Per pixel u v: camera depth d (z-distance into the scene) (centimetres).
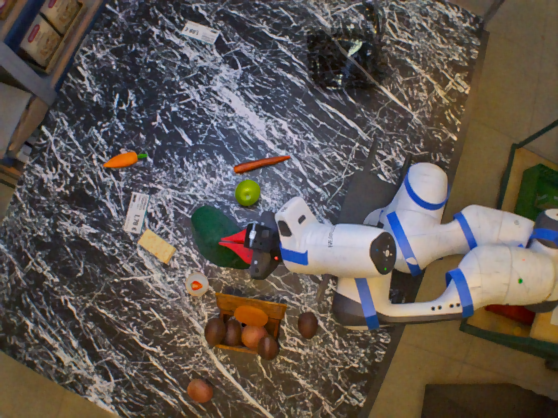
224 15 154.0
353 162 145.8
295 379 135.7
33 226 142.9
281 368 136.2
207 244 99.7
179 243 142.1
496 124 235.0
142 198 144.1
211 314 138.8
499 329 198.8
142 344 137.3
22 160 167.6
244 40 152.4
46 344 136.9
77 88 150.2
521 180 209.6
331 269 77.0
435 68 151.0
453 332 218.3
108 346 137.1
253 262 87.6
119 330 137.9
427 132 147.4
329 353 136.9
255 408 134.3
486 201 228.5
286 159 144.9
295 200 81.7
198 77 150.4
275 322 137.5
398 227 103.0
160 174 145.4
